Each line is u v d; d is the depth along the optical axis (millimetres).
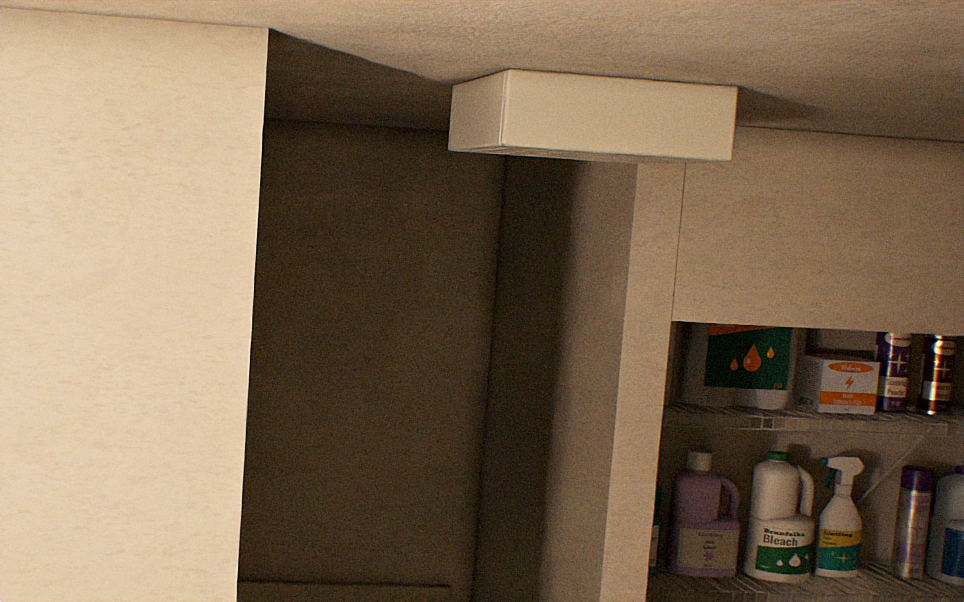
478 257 3042
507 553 2866
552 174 2682
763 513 2985
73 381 1336
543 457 2657
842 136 2283
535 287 2758
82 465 1347
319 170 2969
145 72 1310
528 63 1488
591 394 2407
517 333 2867
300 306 2999
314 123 2956
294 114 2728
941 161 2313
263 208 2963
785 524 2962
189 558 1373
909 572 3078
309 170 2966
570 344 2530
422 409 3066
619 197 2315
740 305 2294
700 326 2919
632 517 2313
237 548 1379
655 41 1232
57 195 1312
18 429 1334
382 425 3057
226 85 1322
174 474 1361
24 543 1348
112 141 1313
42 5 1250
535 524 2688
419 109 2346
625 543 2316
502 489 2924
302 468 3044
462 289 3045
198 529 1371
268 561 3059
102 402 1342
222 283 1344
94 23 1298
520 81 1553
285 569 3066
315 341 3013
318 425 3037
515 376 2867
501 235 3021
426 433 3074
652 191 2249
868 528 3252
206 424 1359
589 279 2444
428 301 3038
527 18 1135
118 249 1326
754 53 1275
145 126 1316
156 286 1336
